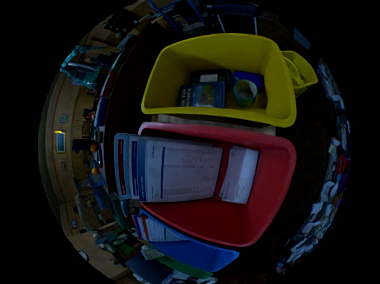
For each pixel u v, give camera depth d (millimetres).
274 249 537
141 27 272
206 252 320
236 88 287
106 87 365
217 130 185
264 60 194
